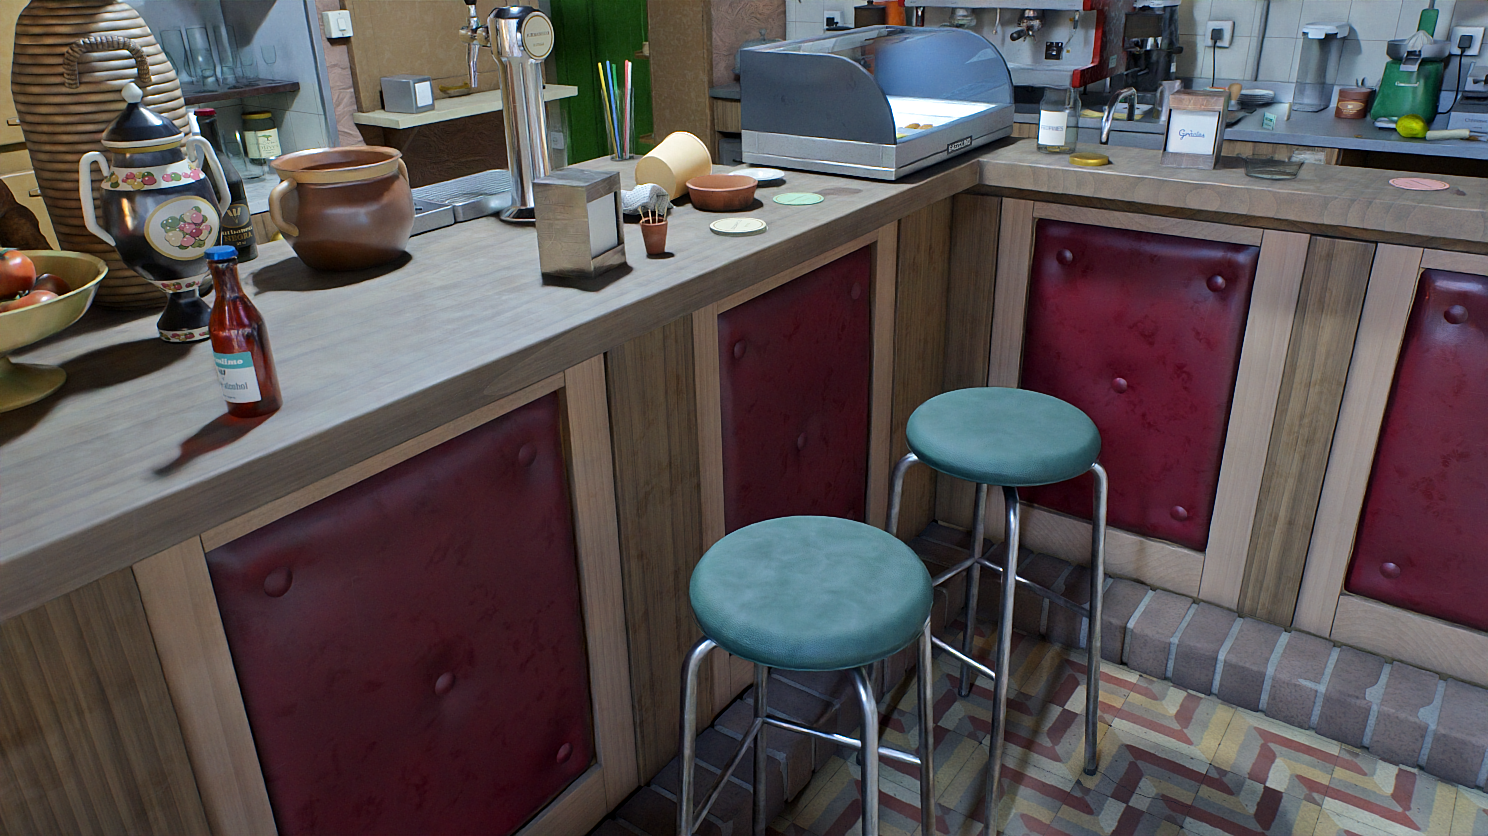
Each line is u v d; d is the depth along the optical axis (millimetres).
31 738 1071
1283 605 2372
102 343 1390
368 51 3279
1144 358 2365
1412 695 2177
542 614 1657
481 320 1438
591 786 1873
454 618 1509
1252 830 2017
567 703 1760
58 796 1106
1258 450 2294
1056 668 2458
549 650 1690
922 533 2789
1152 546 2514
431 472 1416
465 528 1484
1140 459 2452
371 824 1468
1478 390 2015
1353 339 2105
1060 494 2605
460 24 3536
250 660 1267
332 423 1149
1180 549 2480
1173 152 2173
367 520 1347
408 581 1423
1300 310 2142
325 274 1646
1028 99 4161
